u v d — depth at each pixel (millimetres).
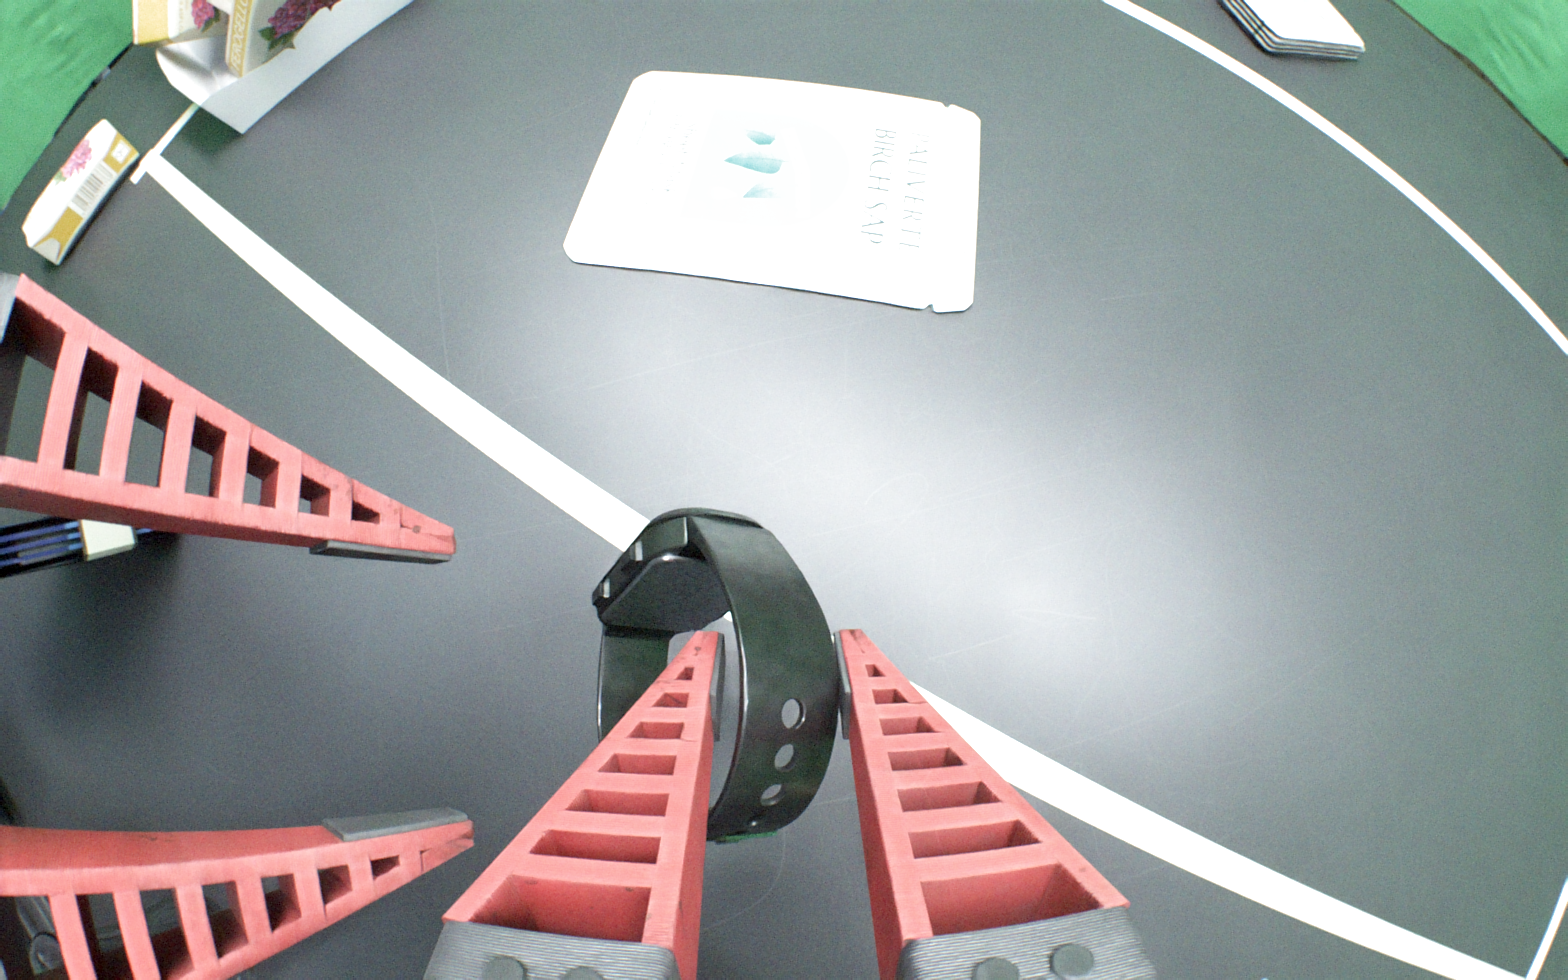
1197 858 196
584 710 215
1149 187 279
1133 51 309
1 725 192
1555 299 277
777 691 101
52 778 188
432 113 293
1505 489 236
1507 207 299
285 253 270
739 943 192
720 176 272
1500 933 164
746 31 305
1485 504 234
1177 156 286
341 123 295
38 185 310
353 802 202
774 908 196
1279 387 250
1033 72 299
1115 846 200
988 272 263
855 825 205
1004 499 236
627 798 77
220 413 65
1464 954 164
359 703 213
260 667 215
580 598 226
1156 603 225
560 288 260
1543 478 238
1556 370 259
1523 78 318
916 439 243
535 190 275
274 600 223
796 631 109
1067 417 245
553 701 216
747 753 97
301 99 304
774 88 289
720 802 97
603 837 69
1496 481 237
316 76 310
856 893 198
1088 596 226
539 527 233
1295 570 227
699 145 277
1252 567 228
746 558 120
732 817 100
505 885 59
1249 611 223
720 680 110
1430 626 218
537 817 70
